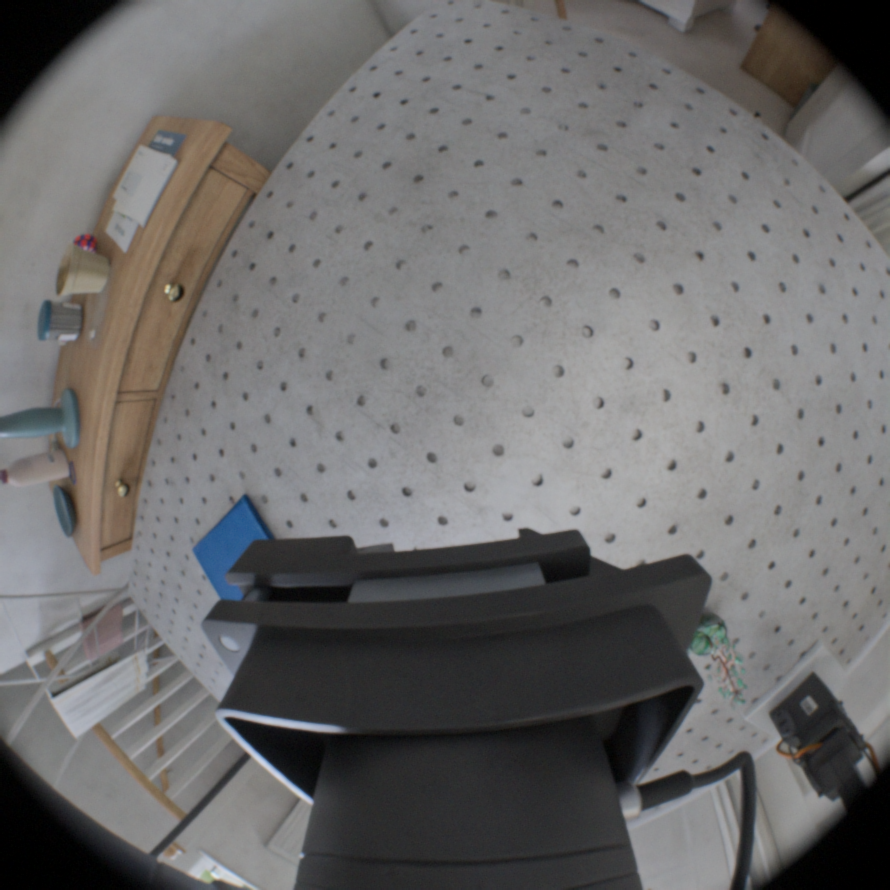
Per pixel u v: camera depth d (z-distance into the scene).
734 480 0.303
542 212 0.318
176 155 0.327
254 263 0.415
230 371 0.439
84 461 0.465
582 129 0.289
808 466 0.274
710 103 0.234
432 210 0.346
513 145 0.312
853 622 0.255
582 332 0.338
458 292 0.352
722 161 0.251
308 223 0.383
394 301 0.370
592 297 0.320
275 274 0.403
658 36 0.661
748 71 0.571
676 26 0.605
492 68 0.296
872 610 0.242
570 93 0.282
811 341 0.256
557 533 0.076
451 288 0.353
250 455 0.446
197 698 1.022
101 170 0.342
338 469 0.412
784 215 0.240
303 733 0.065
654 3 0.548
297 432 0.421
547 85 0.286
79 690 0.440
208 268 0.488
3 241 0.229
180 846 0.419
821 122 0.345
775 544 0.294
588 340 0.327
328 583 0.074
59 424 0.427
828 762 0.129
